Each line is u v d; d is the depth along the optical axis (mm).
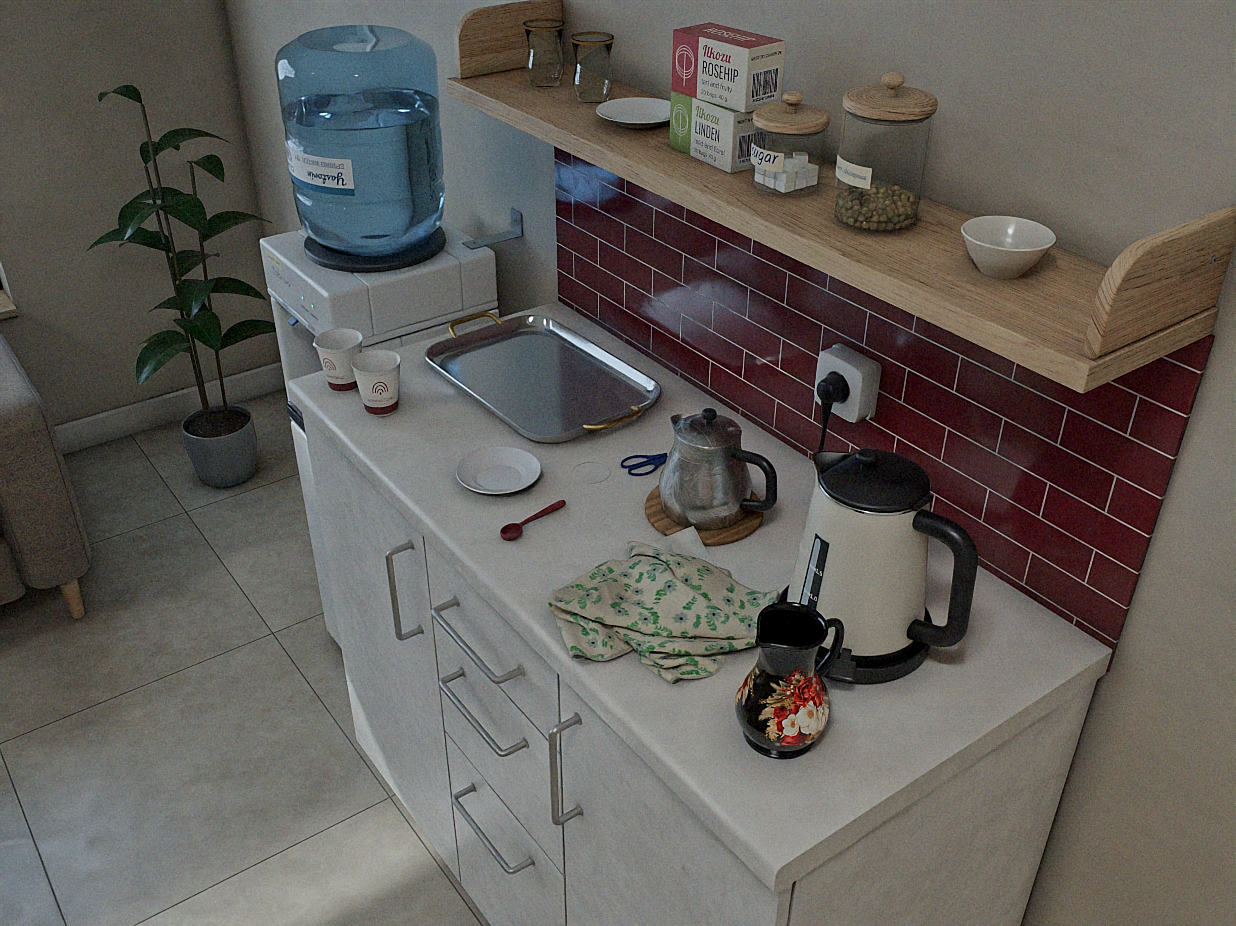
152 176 3174
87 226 3133
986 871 1443
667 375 1895
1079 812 1484
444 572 1606
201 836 2233
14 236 3036
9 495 2466
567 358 1937
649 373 1900
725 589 1416
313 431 1895
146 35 3006
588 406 1805
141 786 2336
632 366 1920
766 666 1161
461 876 2024
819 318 1573
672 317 1853
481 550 1503
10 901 2110
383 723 2120
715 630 1334
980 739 1236
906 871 1291
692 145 1480
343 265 2036
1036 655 1339
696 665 1318
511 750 1545
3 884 2141
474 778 1790
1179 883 1387
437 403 1818
